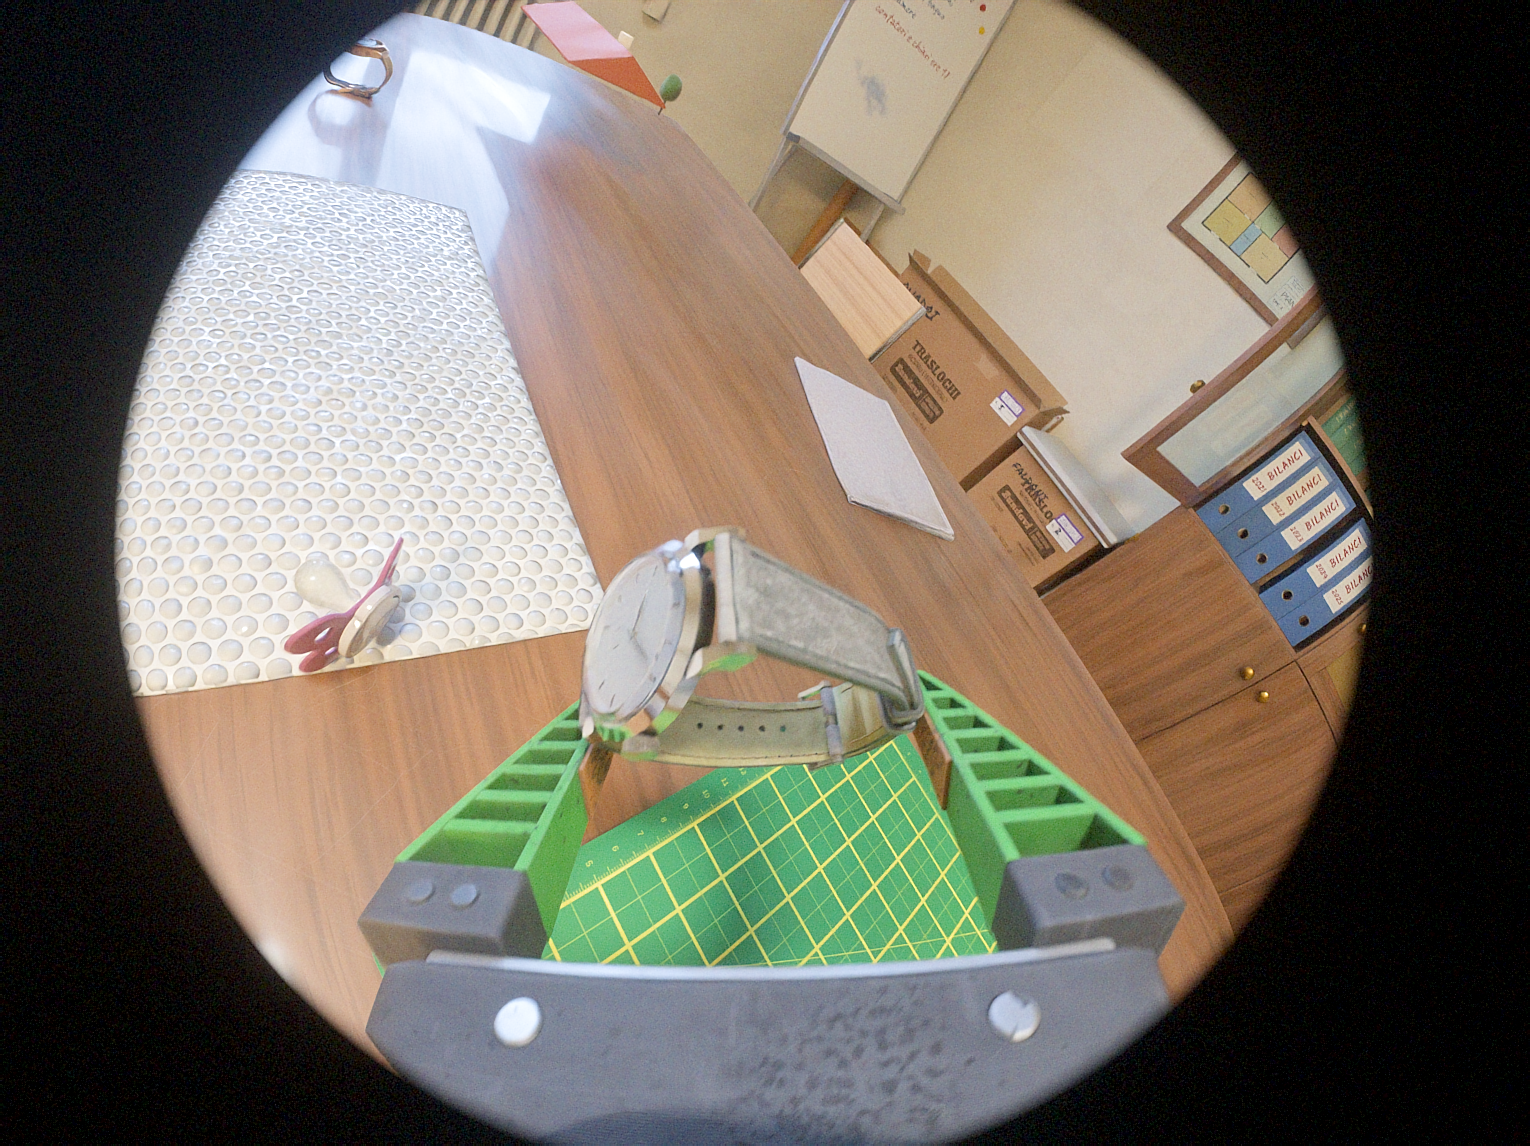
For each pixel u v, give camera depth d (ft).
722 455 1.417
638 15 5.499
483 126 1.869
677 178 2.759
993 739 0.367
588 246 1.712
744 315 2.078
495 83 2.251
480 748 0.692
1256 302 4.805
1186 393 5.472
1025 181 6.609
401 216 1.259
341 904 0.507
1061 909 0.228
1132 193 5.674
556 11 2.190
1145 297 5.705
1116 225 5.855
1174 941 1.266
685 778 0.830
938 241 7.604
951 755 0.349
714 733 0.464
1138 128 5.493
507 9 4.885
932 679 0.446
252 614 0.609
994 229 6.980
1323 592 3.798
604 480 1.118
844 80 5.667
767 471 1.494
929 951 0.857
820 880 0.835
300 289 0.939
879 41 5.487
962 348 6.309
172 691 0.507
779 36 6.287
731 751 0.460
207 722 0.523
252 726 0.552
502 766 0.358
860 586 1.412
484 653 0.770
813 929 0.777
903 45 5.640
